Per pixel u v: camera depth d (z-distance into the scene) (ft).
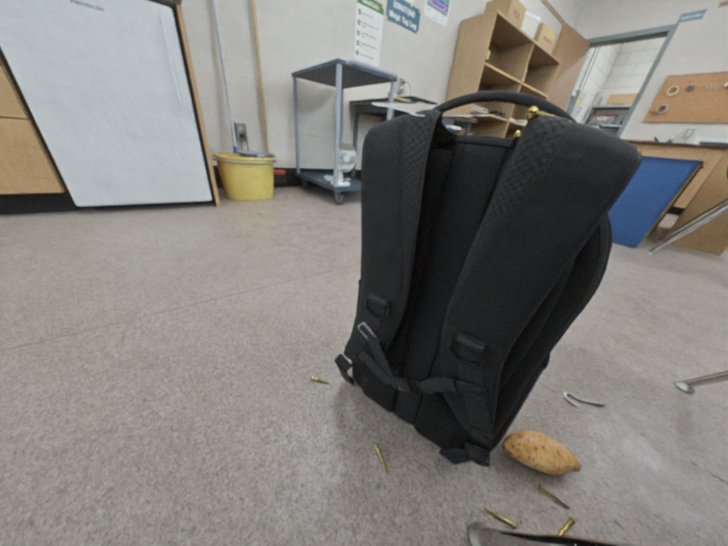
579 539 0.710
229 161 4.852
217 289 2.378
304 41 5.982
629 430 1.509
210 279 2.519
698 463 1.373
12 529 0.909
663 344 2.312
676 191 4.494
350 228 4.413
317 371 1.665
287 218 4.562
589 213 0.515
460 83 8.800
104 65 3.218
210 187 4.879
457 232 0.841
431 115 0.662
